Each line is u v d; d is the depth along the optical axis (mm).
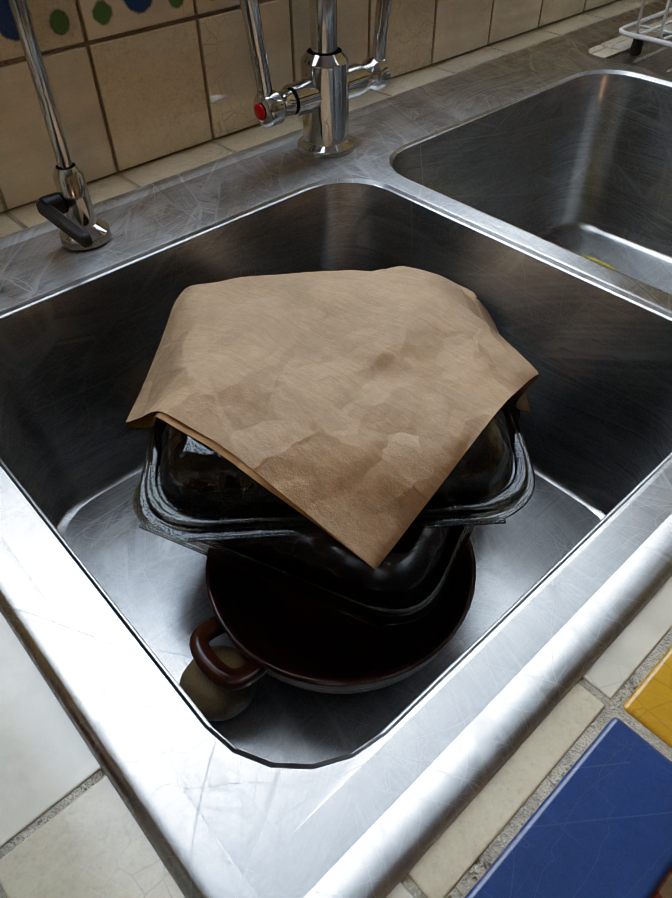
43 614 304
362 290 456
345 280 473
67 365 521
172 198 583
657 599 310
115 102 587
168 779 256
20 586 314
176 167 631
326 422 372
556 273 507
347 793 252
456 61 828
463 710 273
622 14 942
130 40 569
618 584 311
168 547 554
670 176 803
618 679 284
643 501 346
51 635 296
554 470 595
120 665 288
